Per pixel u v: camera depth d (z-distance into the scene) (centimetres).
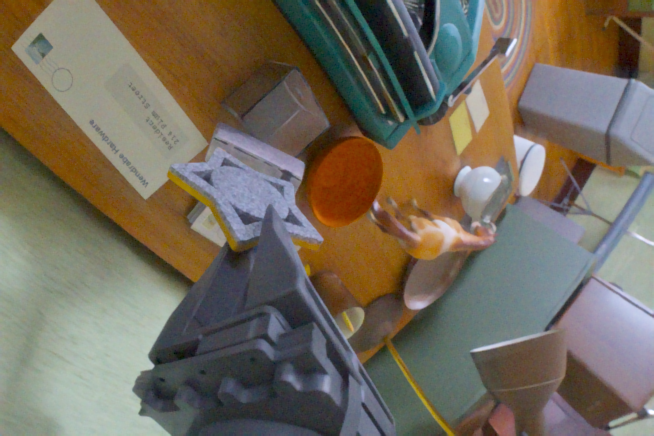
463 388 45.4
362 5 22.8
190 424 9.6
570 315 33.6
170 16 32.8
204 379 9.1
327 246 47.3
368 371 67.1
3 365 17.8
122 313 32.6
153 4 32.1
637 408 17.8
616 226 106.4
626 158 74.0
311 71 36.8
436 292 55.8
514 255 50.6
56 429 17.0
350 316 45.0
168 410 9.9
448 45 26.5
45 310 24.7
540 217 106.9
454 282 61.5
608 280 116.2
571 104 98.3
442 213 49.6
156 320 36.4
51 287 27.3
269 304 9.2
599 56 131.7
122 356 27.6
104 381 23.6
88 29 32.1
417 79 24.5
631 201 102.8
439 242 34.3
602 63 135.0
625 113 70.3
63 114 35.1
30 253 28.3
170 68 34.9
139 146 37.6
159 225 41.9
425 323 62.3
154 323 35.6
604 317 27.8
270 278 10.1
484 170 40.5
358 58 27.5
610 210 131.9
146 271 43.5
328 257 48.2
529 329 39.8
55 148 36.4
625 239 114.6
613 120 75.3
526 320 41.3
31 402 17.3
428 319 62.2
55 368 21.0
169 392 10.2
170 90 35.8
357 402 6.8
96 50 33.0
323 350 7.5
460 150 44.6
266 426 7.7
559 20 115.8
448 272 55.3
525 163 97.3
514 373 23.6
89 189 38.9
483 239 34.1
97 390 22.3
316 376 7.1
